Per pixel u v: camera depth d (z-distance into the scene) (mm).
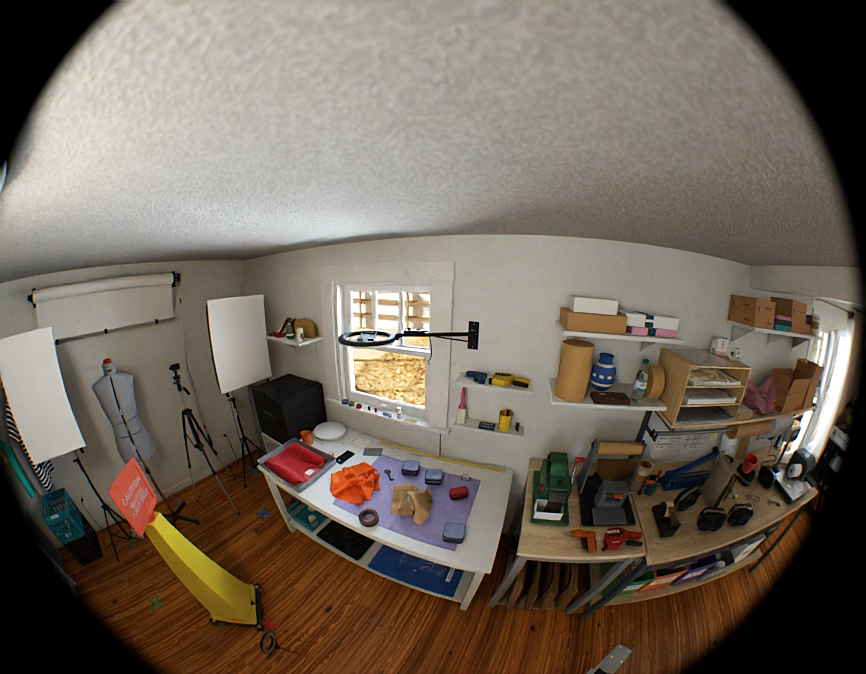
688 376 667
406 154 425
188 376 1693
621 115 196
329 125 302
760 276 507
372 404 1820
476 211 839
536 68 165
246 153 330
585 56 122
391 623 752
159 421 1349
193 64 92
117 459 841
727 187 204
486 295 1334
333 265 1711
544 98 217
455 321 1424
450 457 1573
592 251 1074
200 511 1252
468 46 150
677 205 401
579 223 829
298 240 1392
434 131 339
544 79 181
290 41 120
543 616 682
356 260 1627
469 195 669
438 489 1257
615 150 289
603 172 383
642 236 810
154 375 1361
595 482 892
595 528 712
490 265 1300
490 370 1384
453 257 1373
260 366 1789
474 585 768
